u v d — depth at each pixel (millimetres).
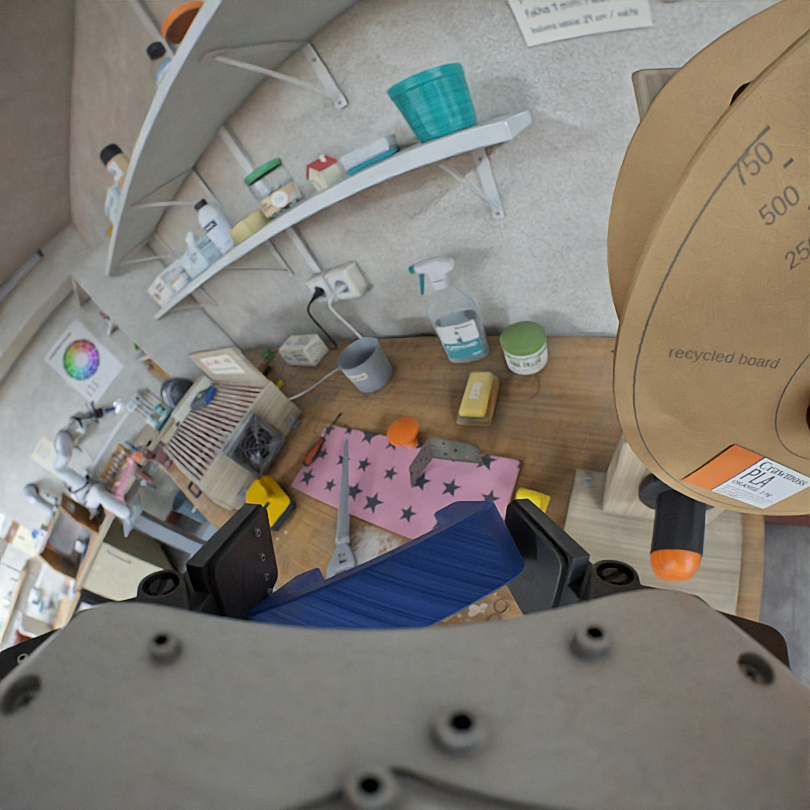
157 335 1085
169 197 648
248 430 666
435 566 72
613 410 434
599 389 469
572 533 344
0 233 500
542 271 511
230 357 683
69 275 1157
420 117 250
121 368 1876
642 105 58
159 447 1007
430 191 472
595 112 247
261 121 426
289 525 579
